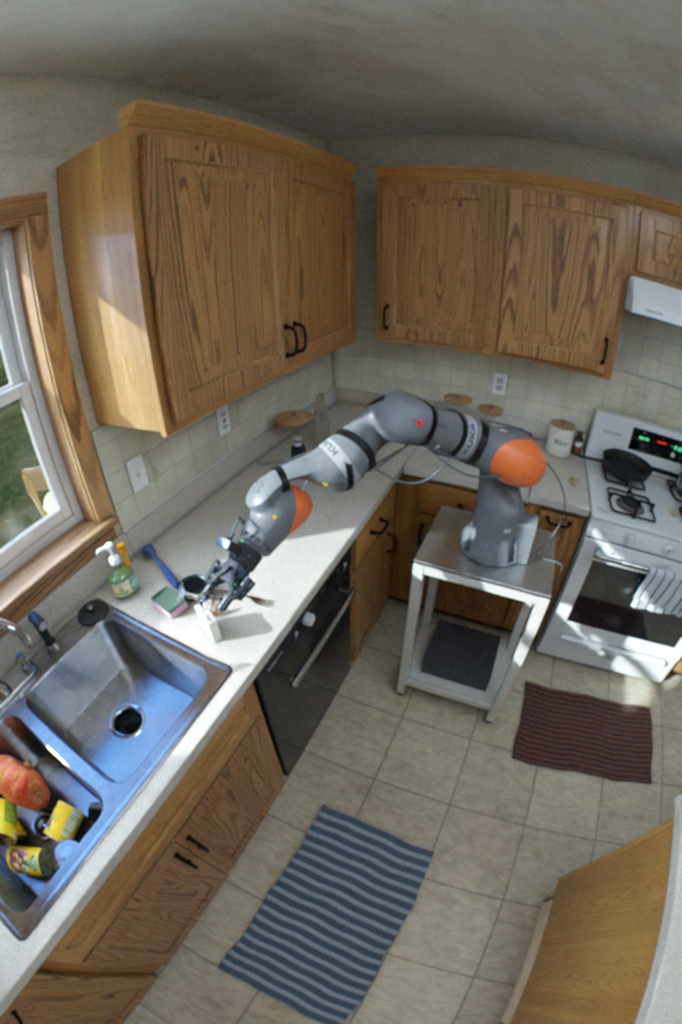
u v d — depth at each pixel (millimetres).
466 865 1248
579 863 1170
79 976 480
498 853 1271
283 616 1123
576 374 1785
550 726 1705
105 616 1108
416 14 438
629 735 1595
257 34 524
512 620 2017
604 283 1271
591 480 1727
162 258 760
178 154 659
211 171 769
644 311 1157
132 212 656
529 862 1218
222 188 821
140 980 694
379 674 2019
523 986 762
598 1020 362
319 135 1457
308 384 2141
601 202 1080
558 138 1132
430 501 1854
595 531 1537
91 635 1066
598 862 872
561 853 1223
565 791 1441
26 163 558
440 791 1517
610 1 201
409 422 997
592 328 1393
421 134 1400
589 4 240
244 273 1019
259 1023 746
